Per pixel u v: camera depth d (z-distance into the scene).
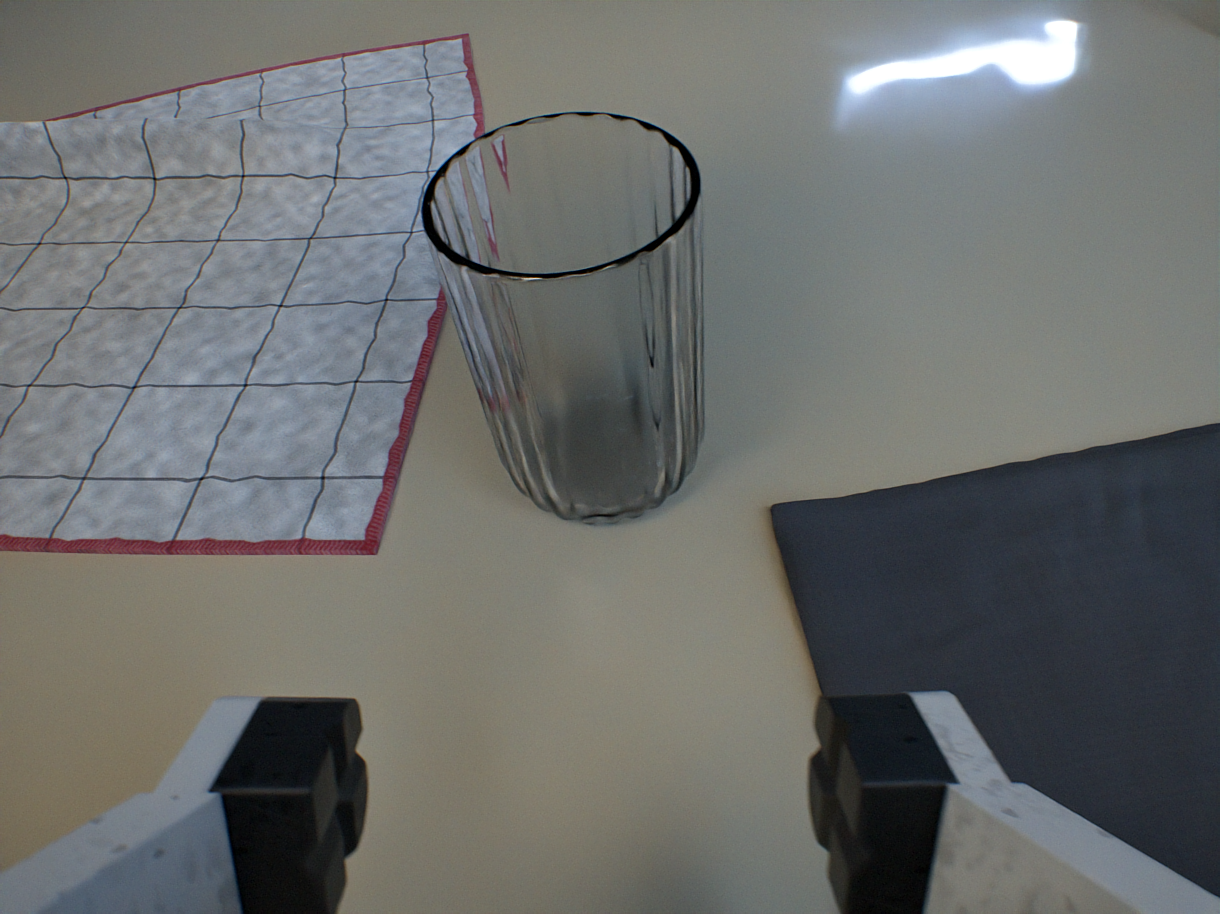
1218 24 0.417
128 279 0.361
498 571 0.262
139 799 0.080
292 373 0.318
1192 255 0.320
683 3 0.475
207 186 0.395
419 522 0.276
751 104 0.407
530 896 0.206
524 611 0.253
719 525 0.265
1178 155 0.357
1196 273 0.314
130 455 0.300
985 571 0.243
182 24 0.515
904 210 0.350
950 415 0.284
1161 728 0.212
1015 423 0.279
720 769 0.220
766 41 0.442
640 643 0.243
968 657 0.228
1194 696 0.216
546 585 0.258
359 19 0.498
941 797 0.085
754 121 0.398
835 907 0.199
